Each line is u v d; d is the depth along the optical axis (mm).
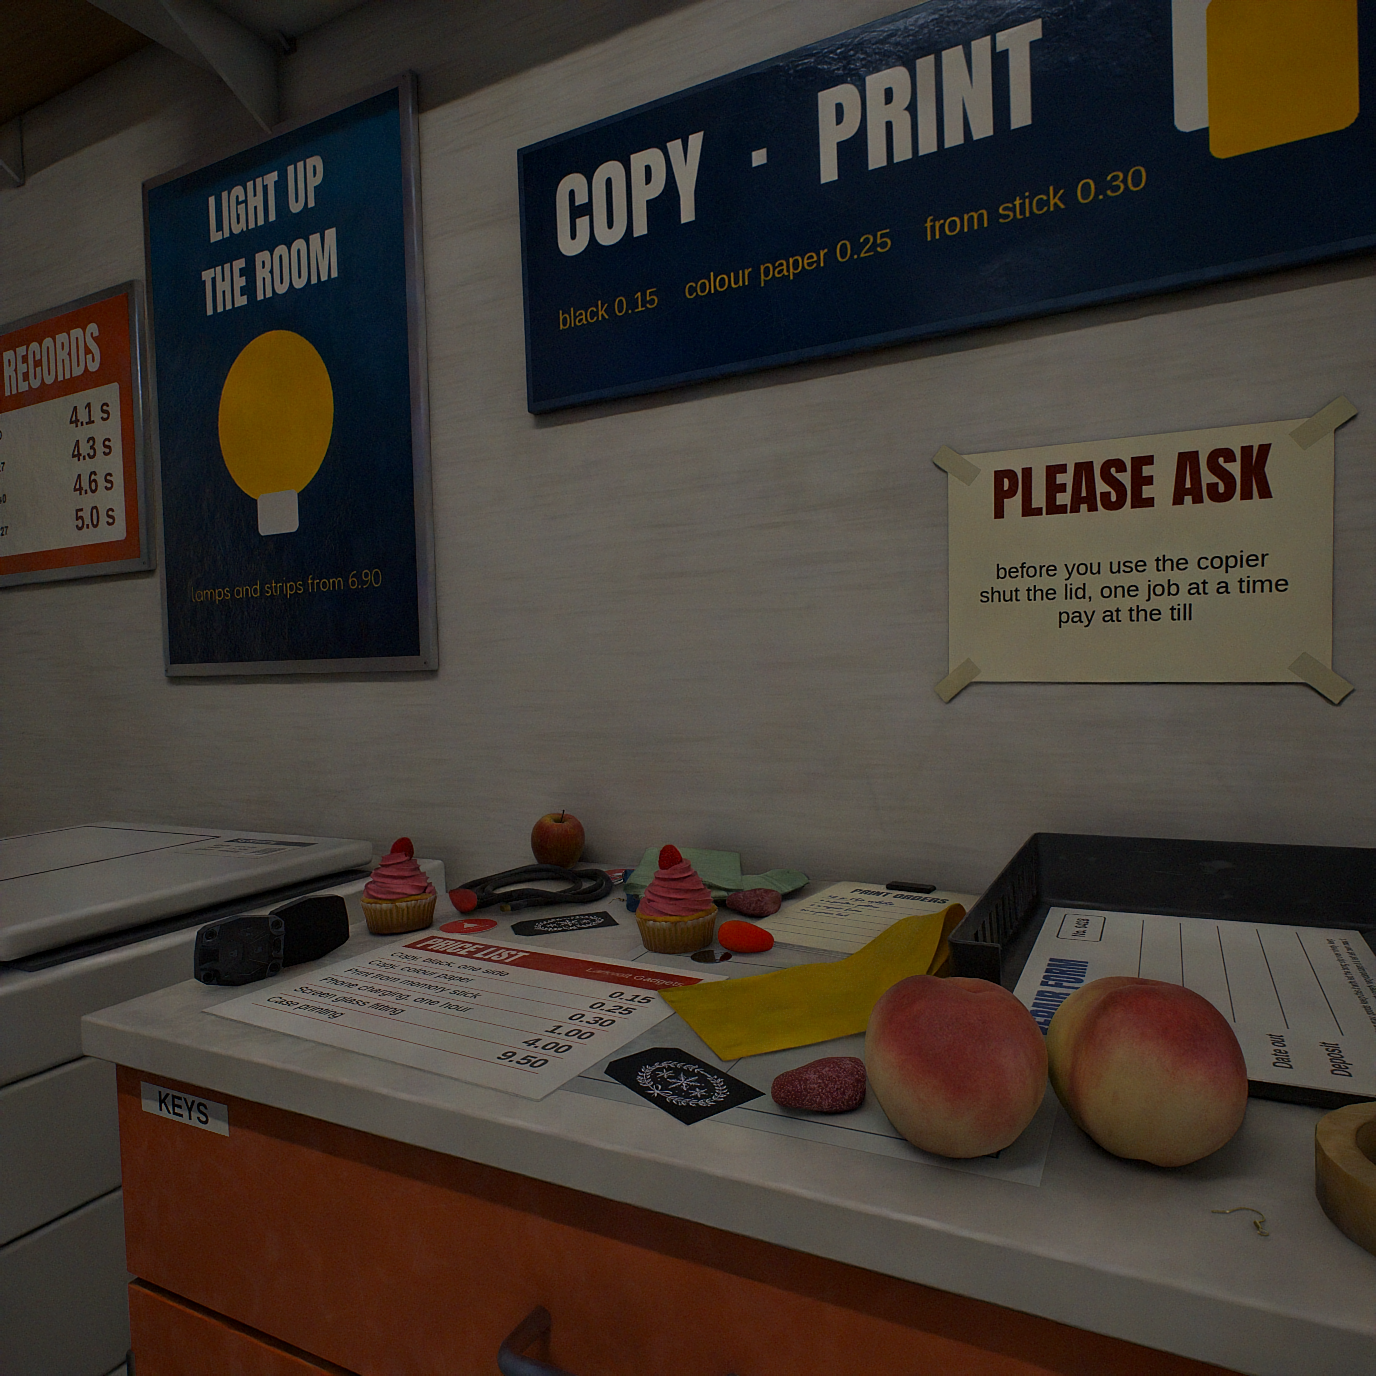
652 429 1031
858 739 937
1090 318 823
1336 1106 450
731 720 1001
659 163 992
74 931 798
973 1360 384
